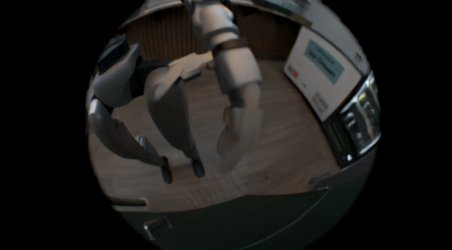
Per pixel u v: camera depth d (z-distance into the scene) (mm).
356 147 694
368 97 644
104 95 119
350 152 699
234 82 110
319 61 894
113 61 103
